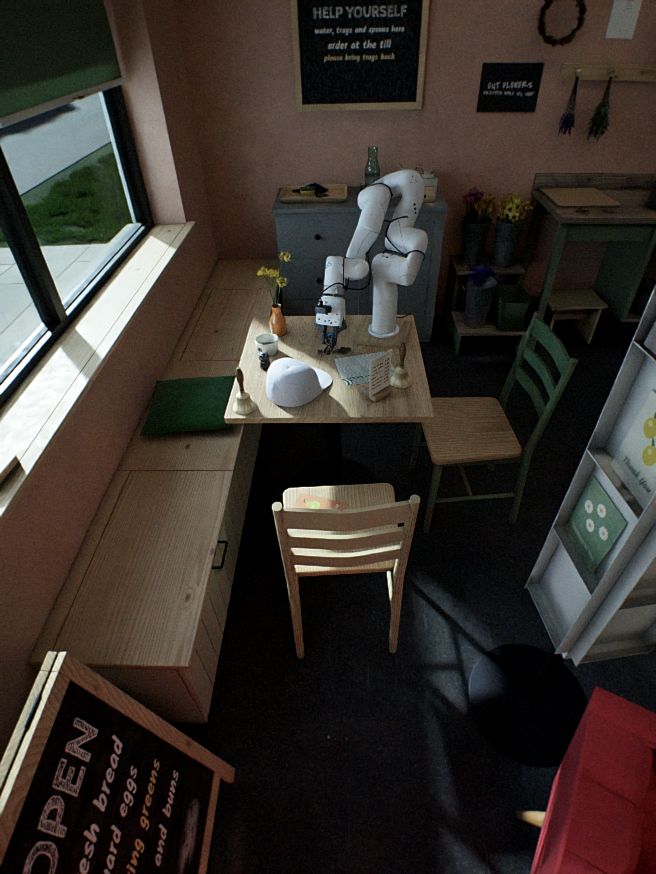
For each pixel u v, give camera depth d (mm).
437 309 3642
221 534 1768
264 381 1794
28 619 1345
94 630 1397
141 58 2217
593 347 3283
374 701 1660
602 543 982
